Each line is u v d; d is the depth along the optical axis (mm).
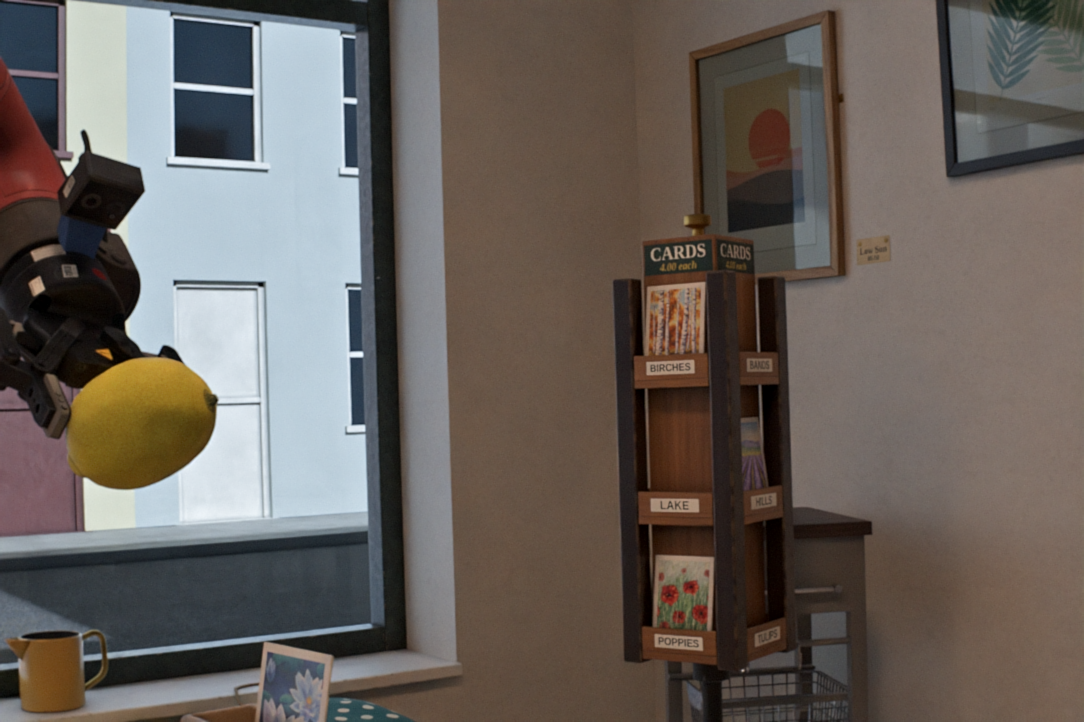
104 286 934
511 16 3321
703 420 2242
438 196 3215
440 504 3225
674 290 2268
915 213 2793
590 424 3403
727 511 2176
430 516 3263
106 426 815
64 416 828
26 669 2702
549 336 3347
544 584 3314
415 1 3293
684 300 2255
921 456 2789
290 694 1220
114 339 917
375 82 3367
